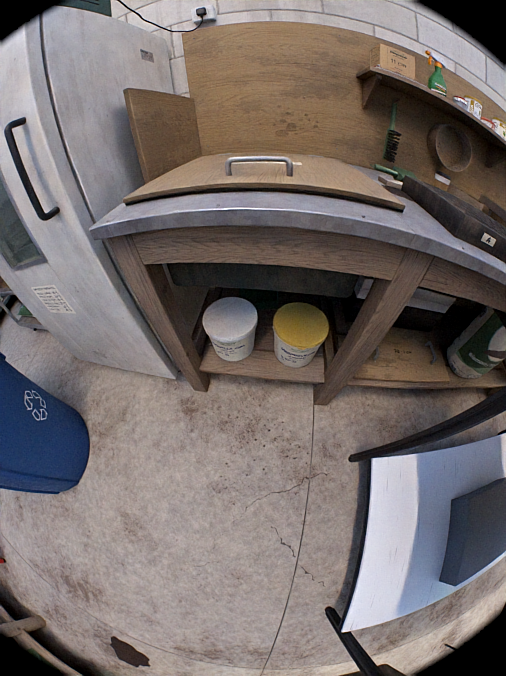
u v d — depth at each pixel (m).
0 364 0.459
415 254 0.277
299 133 0.575
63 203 0.291
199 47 0.269
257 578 0.485
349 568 0.452
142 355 0.812
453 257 0.228
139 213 0.308
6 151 0.143
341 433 0.840
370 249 0.300
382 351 0.799
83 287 0.513
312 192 0.303
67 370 1.133
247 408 0.955
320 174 0.347
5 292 0.862
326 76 0.332
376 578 0.290
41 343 1.304
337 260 0.335
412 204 0.328
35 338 1.346
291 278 0.502
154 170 0.445
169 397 1.008
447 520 0.334
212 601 0.410
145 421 0.936
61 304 0.606
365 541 0.400
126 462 0.811
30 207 0.284
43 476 0.512
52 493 0.607
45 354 1.229
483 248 0.221
